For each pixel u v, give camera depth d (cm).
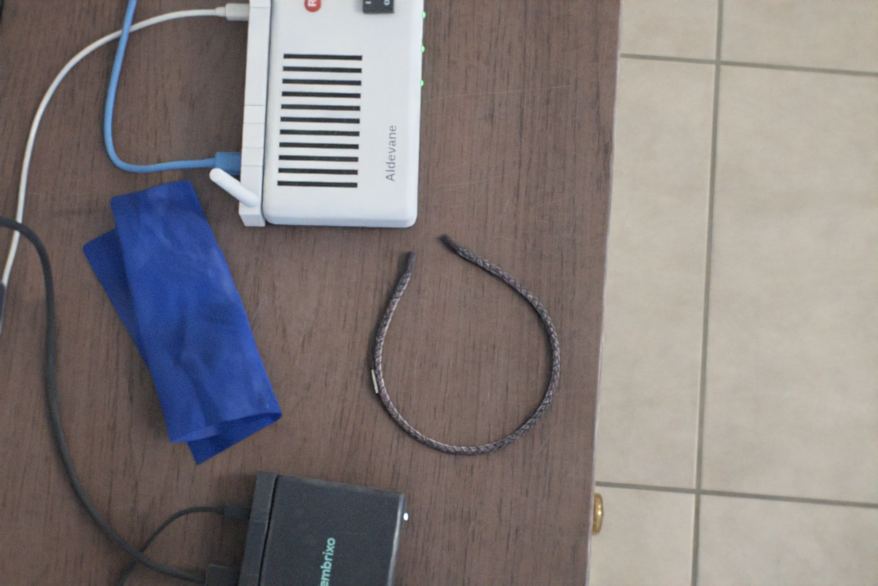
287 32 110.1
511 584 106.3
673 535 161.4
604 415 163.7
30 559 106.8
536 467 107.8
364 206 107.7
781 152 169.1
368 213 107.8
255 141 108.6
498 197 111.5
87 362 109.3
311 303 110.1
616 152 169.2
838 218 167.7
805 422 163.5
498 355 109.3
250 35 110.1
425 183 111.7
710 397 164.1
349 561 104.0
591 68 113.3
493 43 113.7
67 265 110.7
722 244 167.2
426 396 108.8
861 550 161.0
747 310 165.8
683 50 171.4
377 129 108.8
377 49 109.9
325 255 110.7
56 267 110.6
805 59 171.1
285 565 104.0
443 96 113.0
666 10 172.2
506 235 111.0
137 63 113.5
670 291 166.2
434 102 112.9
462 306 110.0
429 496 107.5
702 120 169.8
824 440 163.2
